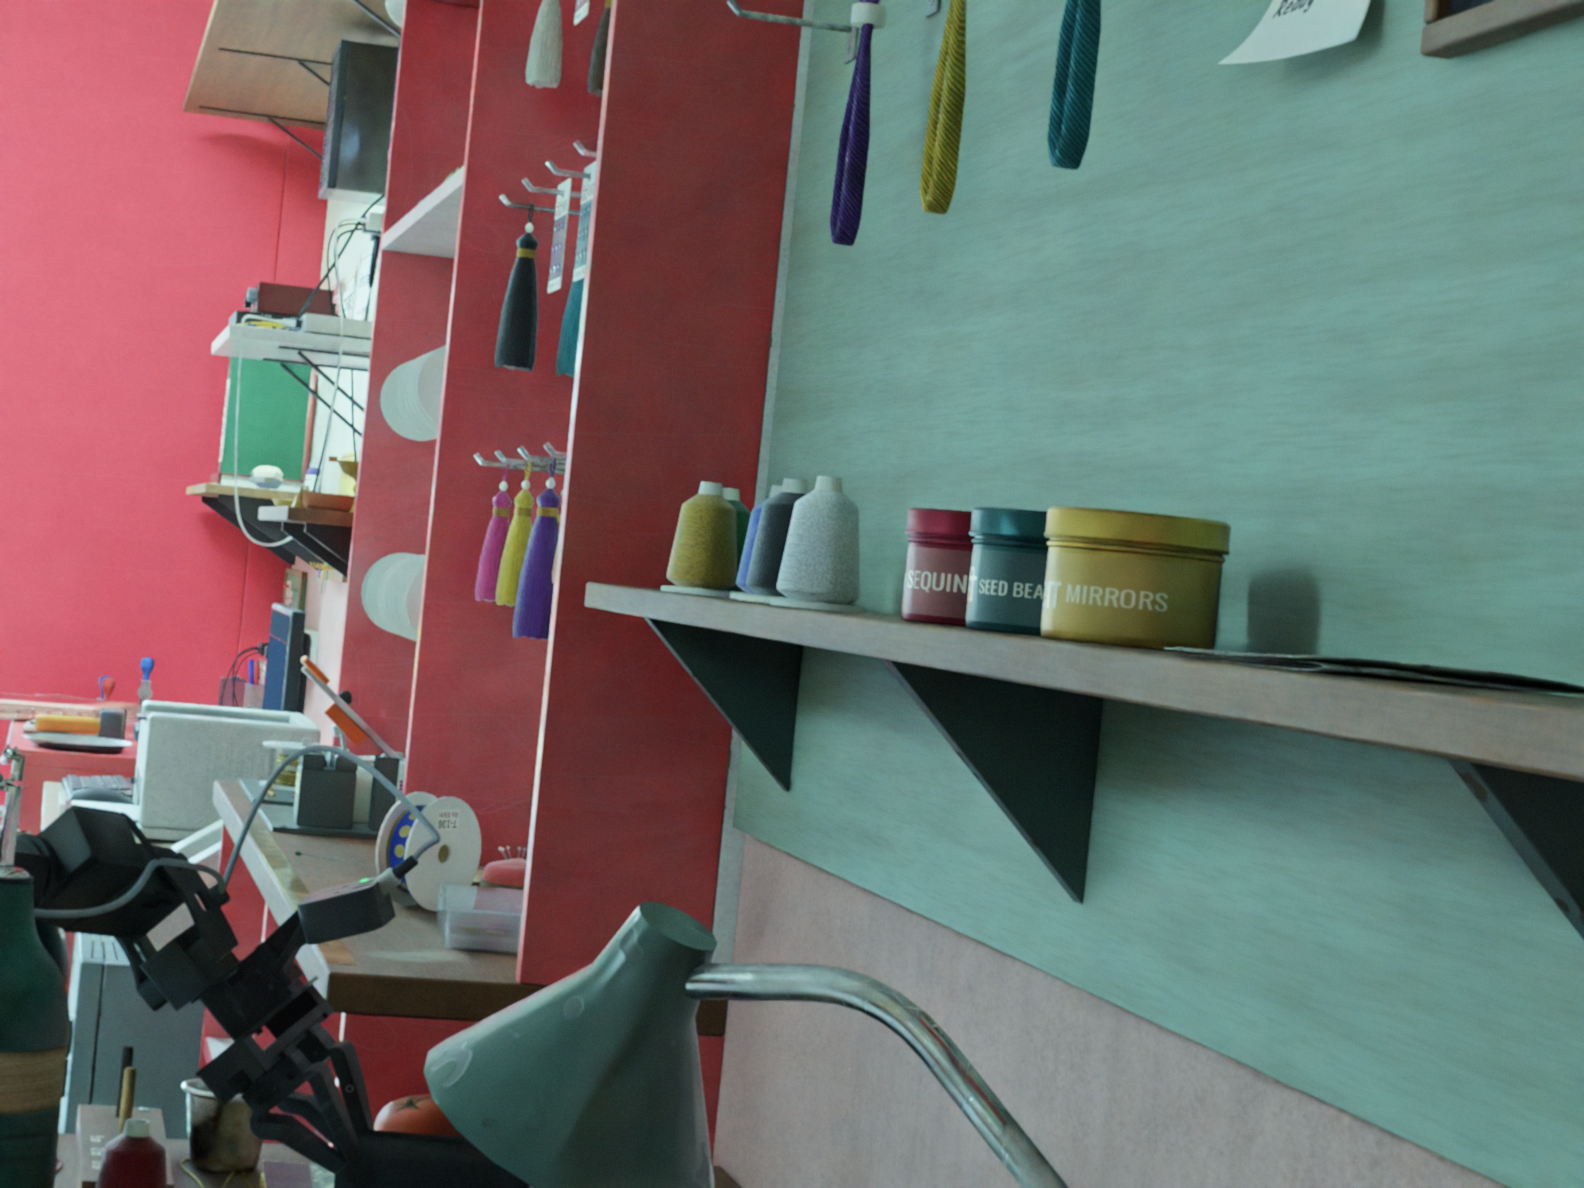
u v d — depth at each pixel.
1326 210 1.240
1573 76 1.043
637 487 2.186
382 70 5.142
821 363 2.052
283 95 6.101
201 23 6.586
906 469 1.820
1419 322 1.144
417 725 2.952
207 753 4.311
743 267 2.200
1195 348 1.370
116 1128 1.974
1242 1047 1.242
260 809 3.290
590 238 2.181
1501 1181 1.018
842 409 1.984
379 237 4.791
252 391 6.360
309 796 3.147
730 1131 2.170
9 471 6.513
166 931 3.857
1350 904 1.154
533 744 2.981
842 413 1.983
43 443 6.529
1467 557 1.087
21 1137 1.514
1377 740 0.844
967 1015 1.659
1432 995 1.080
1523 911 1.021
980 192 1.724
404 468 3.722
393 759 3.173
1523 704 0.764
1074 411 1.526
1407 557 1.135
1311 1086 1.173
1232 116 1.353
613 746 2.187
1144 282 1.444
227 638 6.637
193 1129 1.991
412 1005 2.157
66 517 6.545
